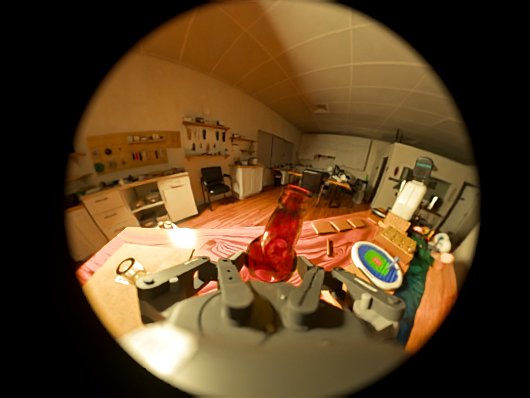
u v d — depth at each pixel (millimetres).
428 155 1048
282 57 779
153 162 1028
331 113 2290
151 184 1093
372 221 556
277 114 2976
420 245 258
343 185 2003
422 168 306
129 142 600
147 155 914
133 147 699
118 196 519
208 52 560
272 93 1808
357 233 449
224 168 2282
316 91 1499
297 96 1833
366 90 958
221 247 335
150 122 767
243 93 1752
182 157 1425
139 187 934
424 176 307
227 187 1990
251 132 2492
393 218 451
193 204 1464
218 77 1135
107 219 420
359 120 2107
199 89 1070
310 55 671
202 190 1912
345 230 477
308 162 5563
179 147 1301
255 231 444
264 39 490
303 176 2339
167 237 311
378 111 1340
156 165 1093
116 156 531
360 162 3532
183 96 948
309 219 1893
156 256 217
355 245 345
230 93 1539
